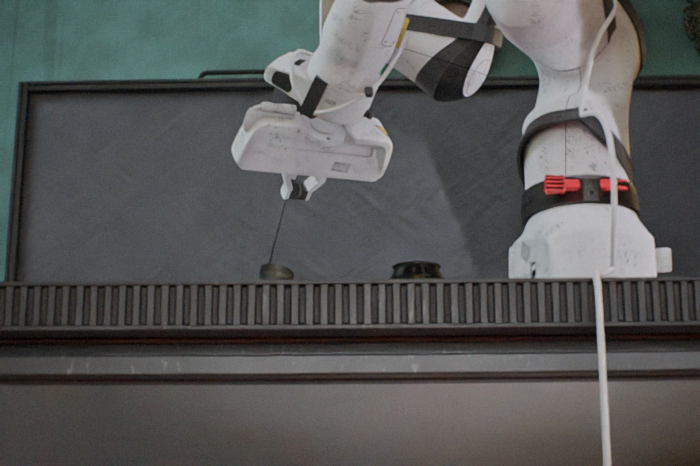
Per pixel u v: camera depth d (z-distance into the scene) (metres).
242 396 1.585
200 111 2.673
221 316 1.179
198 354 1.221
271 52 3.193
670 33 3.170
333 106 1.633
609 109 1.389
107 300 1.185
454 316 1.175
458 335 1.211
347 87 1.618
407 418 1.743
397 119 2.658
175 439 1.916
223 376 1.210
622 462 2.192
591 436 1.909
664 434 1.900
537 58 1.438
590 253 1.258
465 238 2.589
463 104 2.667
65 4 3.244
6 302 1.186
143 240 2.596
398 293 1.182
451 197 2.612
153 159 2.644
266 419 1.746
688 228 2.586
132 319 1.179
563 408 1.678
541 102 1.469
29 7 3.244
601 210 1.318
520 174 1.429
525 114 2.655
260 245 2.587
